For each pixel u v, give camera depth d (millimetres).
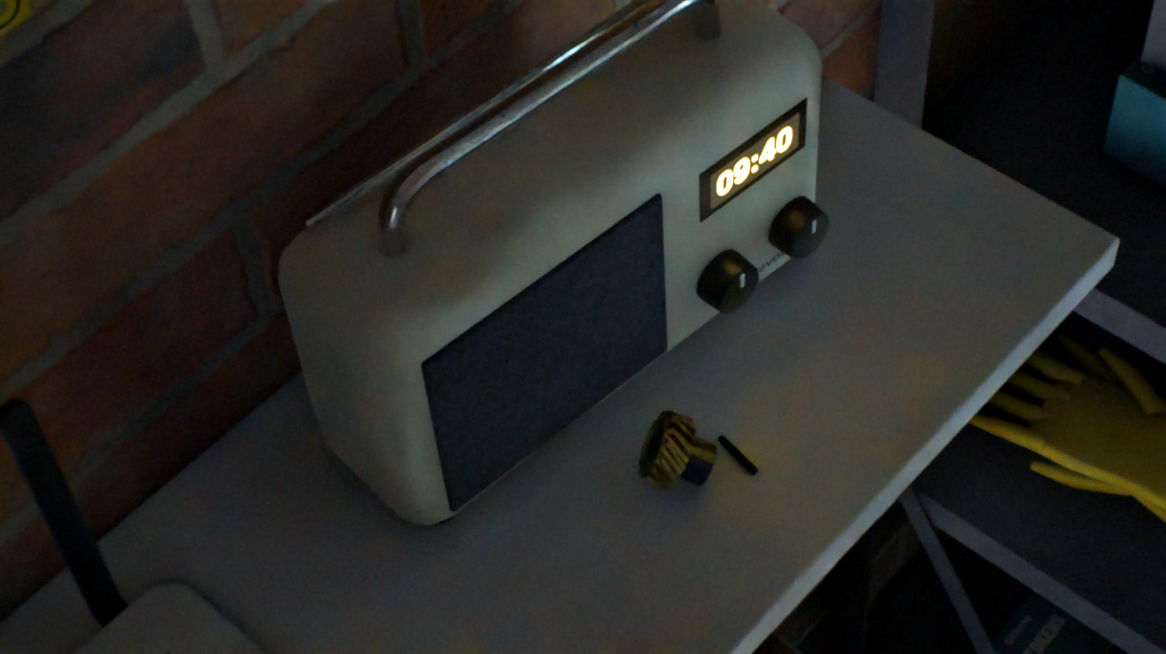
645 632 856
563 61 811
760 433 919
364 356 782
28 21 714
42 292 793
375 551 890
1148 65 1286
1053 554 1536
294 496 911
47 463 767
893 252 983
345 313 784
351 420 838
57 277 796
